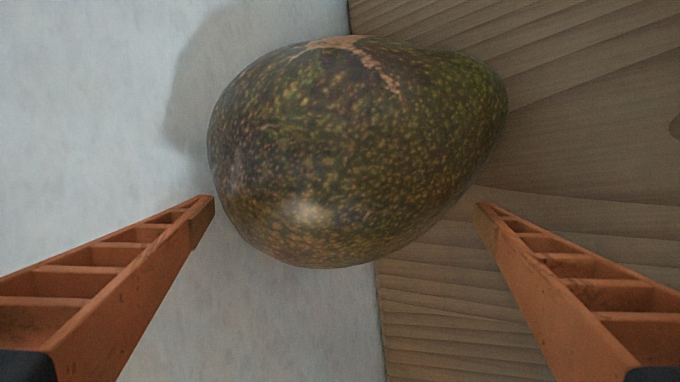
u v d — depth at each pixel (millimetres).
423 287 199
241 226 138
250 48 186
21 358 70
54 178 134
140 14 156
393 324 211
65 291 101
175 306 156
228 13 180
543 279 103
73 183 138
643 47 140
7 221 126
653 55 138
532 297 109
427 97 131
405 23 197
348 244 134
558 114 158
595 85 150
